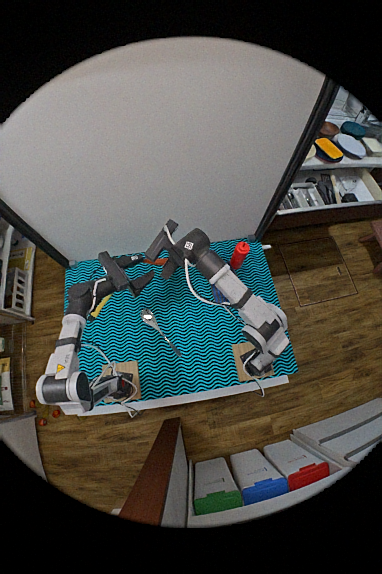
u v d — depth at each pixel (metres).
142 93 0.397
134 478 1.352
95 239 0.857
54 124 0.414
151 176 0.613
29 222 0.686
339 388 1.563
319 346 1.681
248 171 0.650
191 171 0.620
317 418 1.490
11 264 1.832
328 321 1.752
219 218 0.862
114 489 1.316
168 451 0.899
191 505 0.862
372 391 1.542
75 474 1.341
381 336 1.699
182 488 0.920
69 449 1.407
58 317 1.759
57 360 0.435
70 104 0.383
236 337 0.879
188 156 0.569
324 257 1.963
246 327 0.482
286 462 1.091
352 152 1.250
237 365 0.827
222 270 0.460
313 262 1.944
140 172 0.593
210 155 0.576
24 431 1.270
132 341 0.873
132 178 0.608
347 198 1.375
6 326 1.596
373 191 1.380
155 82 0.380
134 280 0.642
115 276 0.566
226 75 0.384
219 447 1.434
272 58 0.347
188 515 0.776
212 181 0.670
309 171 1.471
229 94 0.424
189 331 0.887
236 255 0.872
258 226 0.958
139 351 0.859
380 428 0.972
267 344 0.491
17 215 0.637
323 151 1.261
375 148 1.266
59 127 0.424
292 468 1.005
